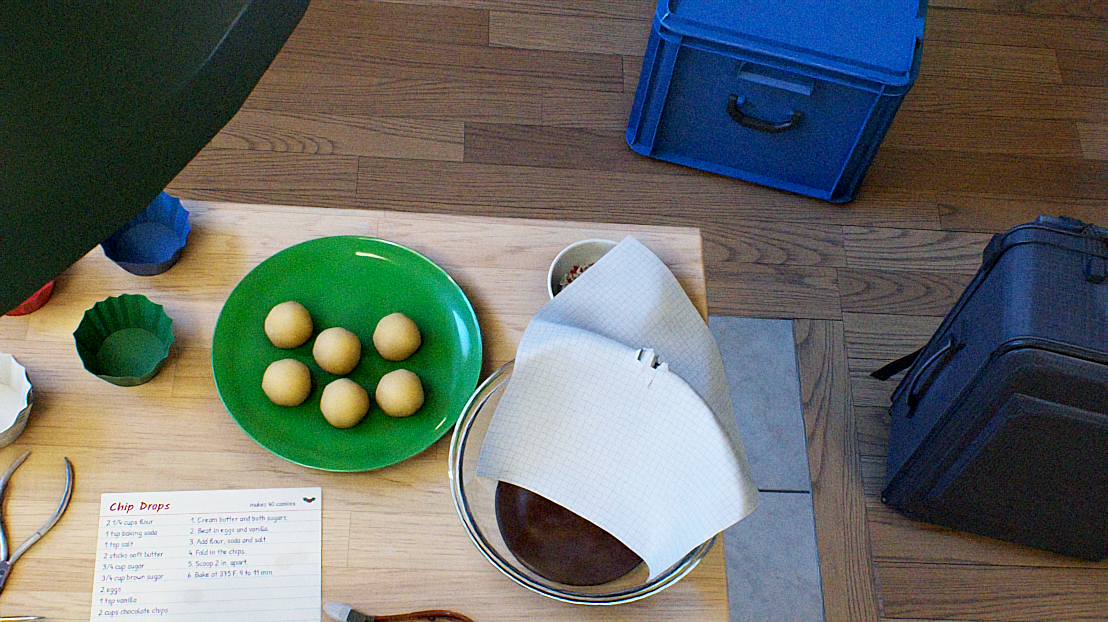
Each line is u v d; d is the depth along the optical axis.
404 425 1.021
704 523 0.929
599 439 0.996
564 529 0.978
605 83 2.391
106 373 1.025
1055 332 1.617
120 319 1.038
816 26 2.079
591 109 2.359
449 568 0.980
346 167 2.245
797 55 2.046
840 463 2.077
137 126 0.189
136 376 1.027
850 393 2.138
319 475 1.004
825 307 2.212
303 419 1.016
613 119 2.354
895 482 1.973
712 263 2.230
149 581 0.951
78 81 0.182
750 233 2.267
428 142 2.288
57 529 0.963
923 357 1.854
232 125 2.262
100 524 0.968
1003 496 1.877
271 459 1.006
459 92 2.346
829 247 2.271
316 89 2.317
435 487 1.009
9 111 0.176
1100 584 2.025
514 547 0.970
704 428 0.959
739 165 2.303
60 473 0.984
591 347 0.977
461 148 2.289
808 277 2.237
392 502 1.000
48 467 0.985
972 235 2.315
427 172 2.258
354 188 2.226
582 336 0.981
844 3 2.109
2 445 0.980
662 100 2.208
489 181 2.262
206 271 1.078
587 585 0.963
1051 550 2.005
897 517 2.043
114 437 1.002
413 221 1.122
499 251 1.116
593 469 0.997
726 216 2.279
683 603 0.986
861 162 2.234
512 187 2.261
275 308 1.032
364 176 2.240
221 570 0.961
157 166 0.193
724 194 2.301
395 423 1.022
